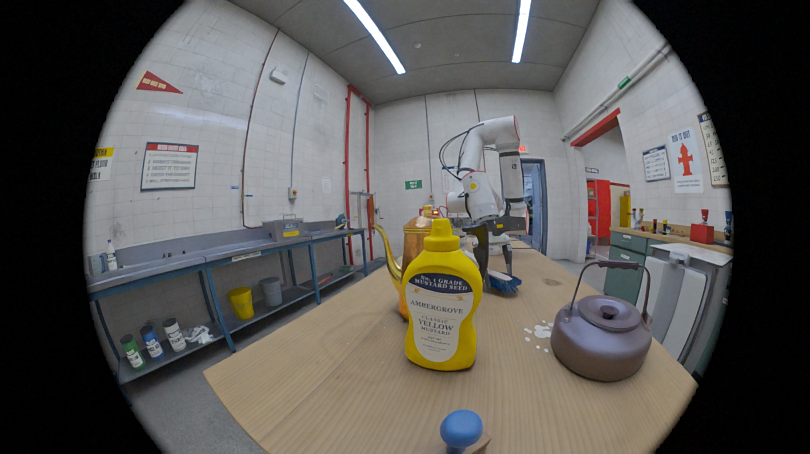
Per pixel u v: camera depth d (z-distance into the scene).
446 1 1.208
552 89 2.767
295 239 1.791
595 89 1.430
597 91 1.405
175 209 0.834
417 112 3.982
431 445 0.108
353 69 2.725
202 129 0.943
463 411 0.095
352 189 3.642
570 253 3.270
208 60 0.642
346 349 0.262
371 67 2.740
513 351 0.229
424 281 0.206
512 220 0.398
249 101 1.370
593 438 0.053
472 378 0.193
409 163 4.219
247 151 1.533
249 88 1.303
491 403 0.148
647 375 0.068
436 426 0.130
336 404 0.156
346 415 0.142
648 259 0.369
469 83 3.272
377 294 0.487
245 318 1.255
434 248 0.202
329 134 2.861
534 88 2.952
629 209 3.383
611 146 3.636
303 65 1.952
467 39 1.955
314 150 2.581
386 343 0.282
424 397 0.172
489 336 0.278
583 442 0.056
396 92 3.726
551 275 0.511
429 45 2.190
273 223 1.575
